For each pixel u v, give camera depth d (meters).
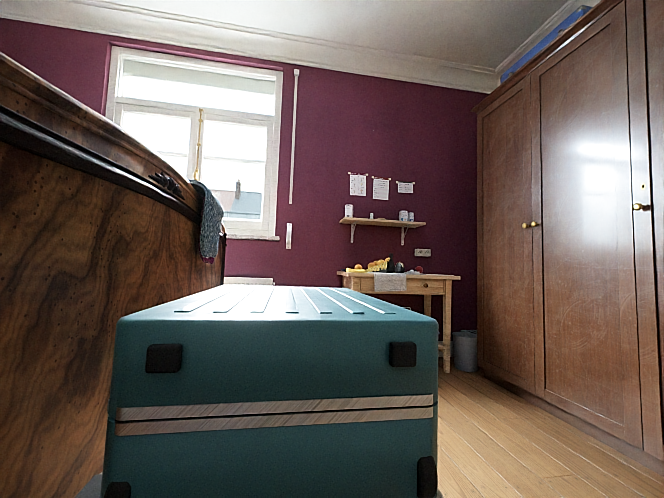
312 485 0.314
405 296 2.597
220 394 0.304
